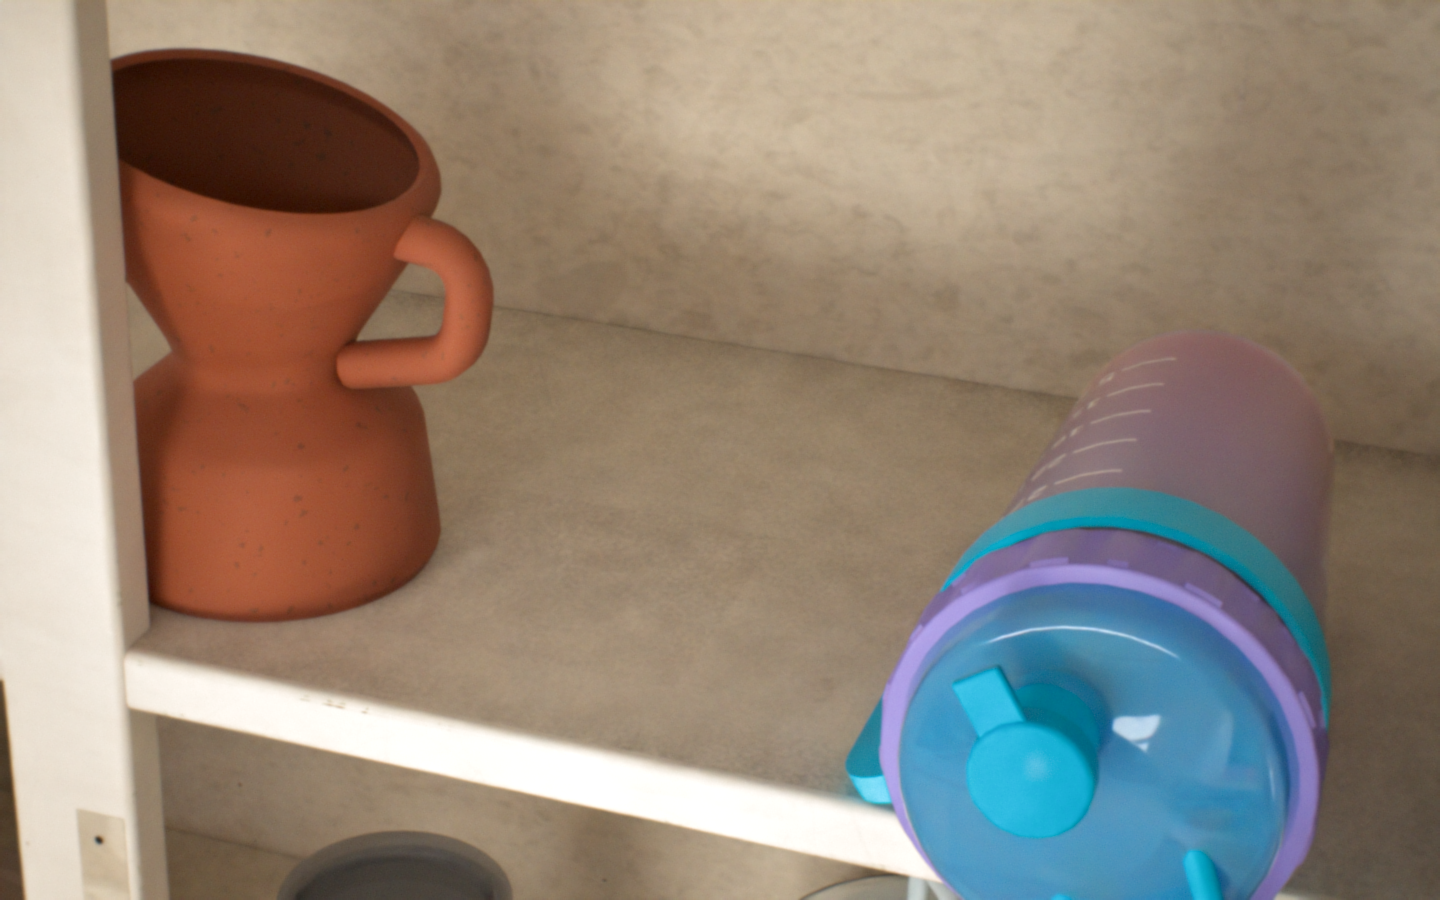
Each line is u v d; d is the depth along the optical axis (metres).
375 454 0.725
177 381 0.727
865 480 0.824
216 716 0.704
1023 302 0.884
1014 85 0.854
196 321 0.699
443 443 0.839
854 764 0.653
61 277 0.658
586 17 0.894
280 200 0.762
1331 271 0.844
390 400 0.741
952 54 0.856
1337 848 0.637
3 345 0.673
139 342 0.908
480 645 0.717
